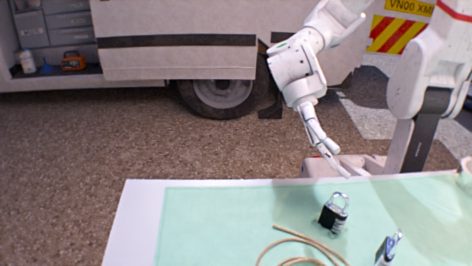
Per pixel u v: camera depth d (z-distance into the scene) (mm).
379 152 2056
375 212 615
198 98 2192
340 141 2154
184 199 641
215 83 2124
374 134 2233
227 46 1850
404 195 654
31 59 2081
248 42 1827
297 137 2182
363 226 585
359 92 2815
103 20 1703
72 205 1581
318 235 570
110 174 1804
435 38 700
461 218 578
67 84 2073
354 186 681
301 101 585
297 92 579
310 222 596
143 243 544
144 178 1797
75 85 2090
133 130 2201
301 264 516
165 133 2181
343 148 2087
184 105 2509
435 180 694
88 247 1368
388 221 593
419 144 879
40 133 2136
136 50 1842
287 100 601
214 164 1923
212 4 1680
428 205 625
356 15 762
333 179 702
